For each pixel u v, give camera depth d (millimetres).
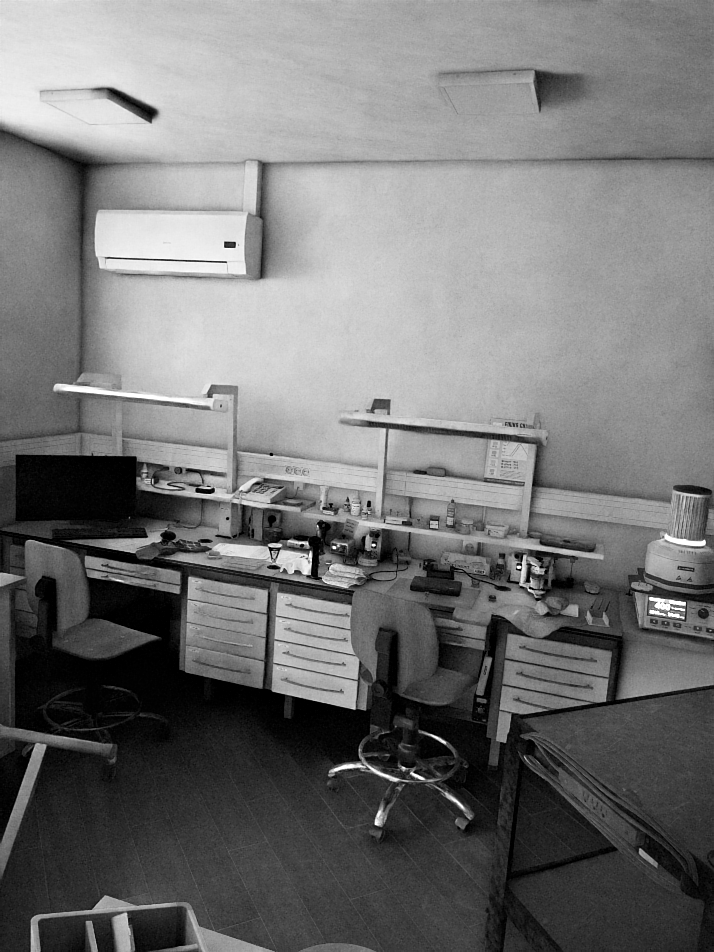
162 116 3015
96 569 3592
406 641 2673
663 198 3124
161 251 3654
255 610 3268
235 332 3805
